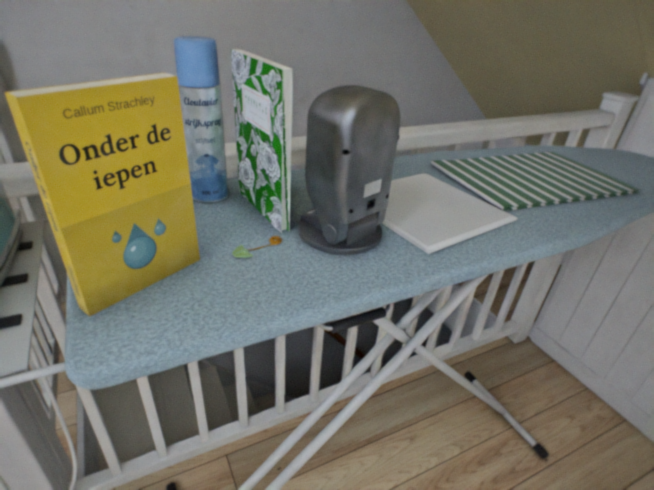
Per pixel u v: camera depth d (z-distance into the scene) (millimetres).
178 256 475
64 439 1238
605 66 1263
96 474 1066
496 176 774
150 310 425
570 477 1234
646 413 1358
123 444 1443
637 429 1387
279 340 1074
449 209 654
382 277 497
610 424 1397
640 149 1228
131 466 1088
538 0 1214
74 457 867
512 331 1642
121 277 424
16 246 507
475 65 1864
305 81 1768
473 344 1551
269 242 548
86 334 392
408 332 1337
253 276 484
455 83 2125
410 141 901
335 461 1231
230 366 2406
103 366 362
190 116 560
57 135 327
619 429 1382
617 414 1432
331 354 2779
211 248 528
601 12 1089
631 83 1249
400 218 618
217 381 2175
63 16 1309
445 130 935
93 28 1357
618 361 1414
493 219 635
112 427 1494
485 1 1395
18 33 1282
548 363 1615
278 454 947
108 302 423
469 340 1558
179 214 453
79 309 420
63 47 1349
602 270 1402
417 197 684
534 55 1473
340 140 448
